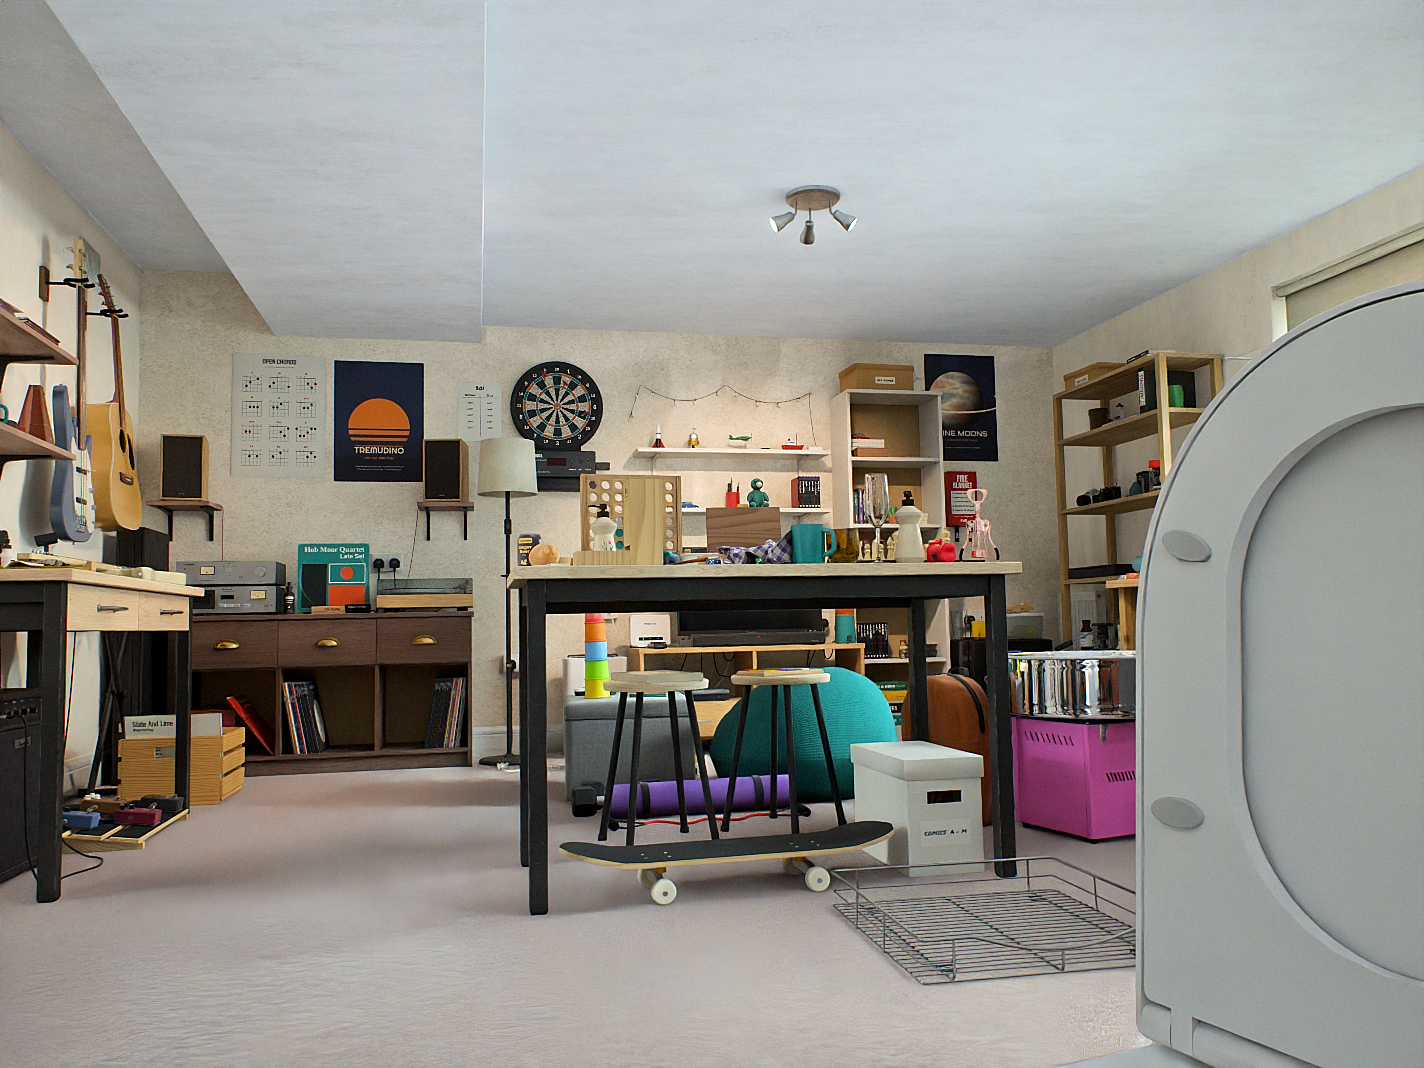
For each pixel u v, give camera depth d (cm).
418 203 370.6
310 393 532.4
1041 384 620.3
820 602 309.4
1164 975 64.4
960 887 253.2
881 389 568.0
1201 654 63.8
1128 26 285.7
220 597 477.9
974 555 267.3
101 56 272.7
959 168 373.4
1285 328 452.1
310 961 207.0
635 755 300.6
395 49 272.3
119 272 488.8
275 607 483.4
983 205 407.2
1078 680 299.0
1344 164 376.8
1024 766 323.1
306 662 482.6
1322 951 55.4
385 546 534.9
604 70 302.6
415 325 518.4
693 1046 161.1
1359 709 56.6
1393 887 54.3
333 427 533.9
